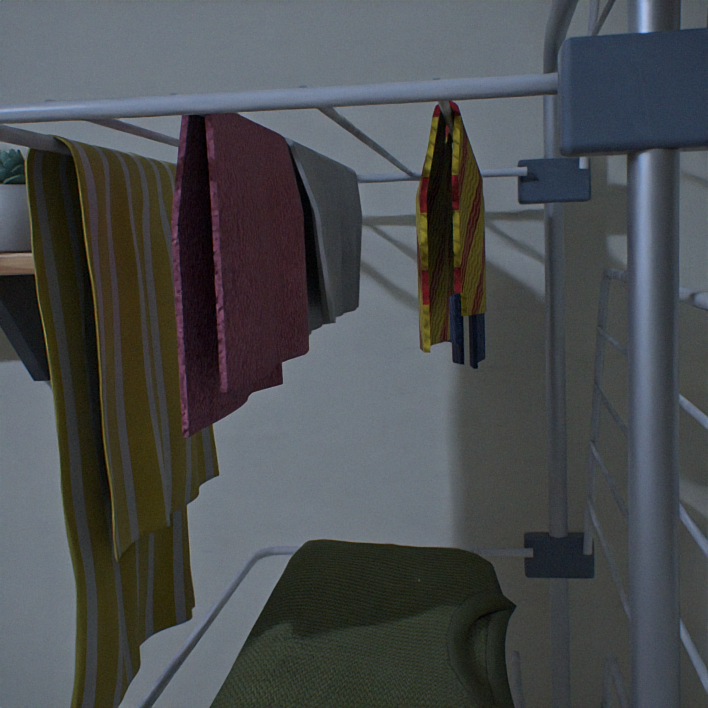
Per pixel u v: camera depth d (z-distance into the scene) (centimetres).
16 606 115.3
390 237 104.7
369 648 68.3
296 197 60.8
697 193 100.0
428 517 107.5
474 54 101.4
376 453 107.5
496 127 101.9
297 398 108.0
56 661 115.4
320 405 107.7
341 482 108.4
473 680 66.0
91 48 106.8
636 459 38.4
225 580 111.5
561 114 37.1
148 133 54.6
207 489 110.6
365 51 102.9
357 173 104.4
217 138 45.9
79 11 106.5
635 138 36.5
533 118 101.3
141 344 63.7
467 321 104.5
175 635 113.0
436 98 40.4
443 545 107.6
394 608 76.7
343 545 90.1
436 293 54.7
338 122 50.8
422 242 50.8
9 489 113.8
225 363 46.5
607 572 105.5
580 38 36.5
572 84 36.6
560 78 37.1
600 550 105.3
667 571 38.5
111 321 60.2
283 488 109.4
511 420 105.1
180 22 105.2
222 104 41.5
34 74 108.0
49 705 116.1
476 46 101.3
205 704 113.5
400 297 105.2
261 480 109.6
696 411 49.4
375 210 104.6
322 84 103.9
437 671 66.0
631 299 37.9
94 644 61.5
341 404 107.4
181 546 76.6
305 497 109.1
